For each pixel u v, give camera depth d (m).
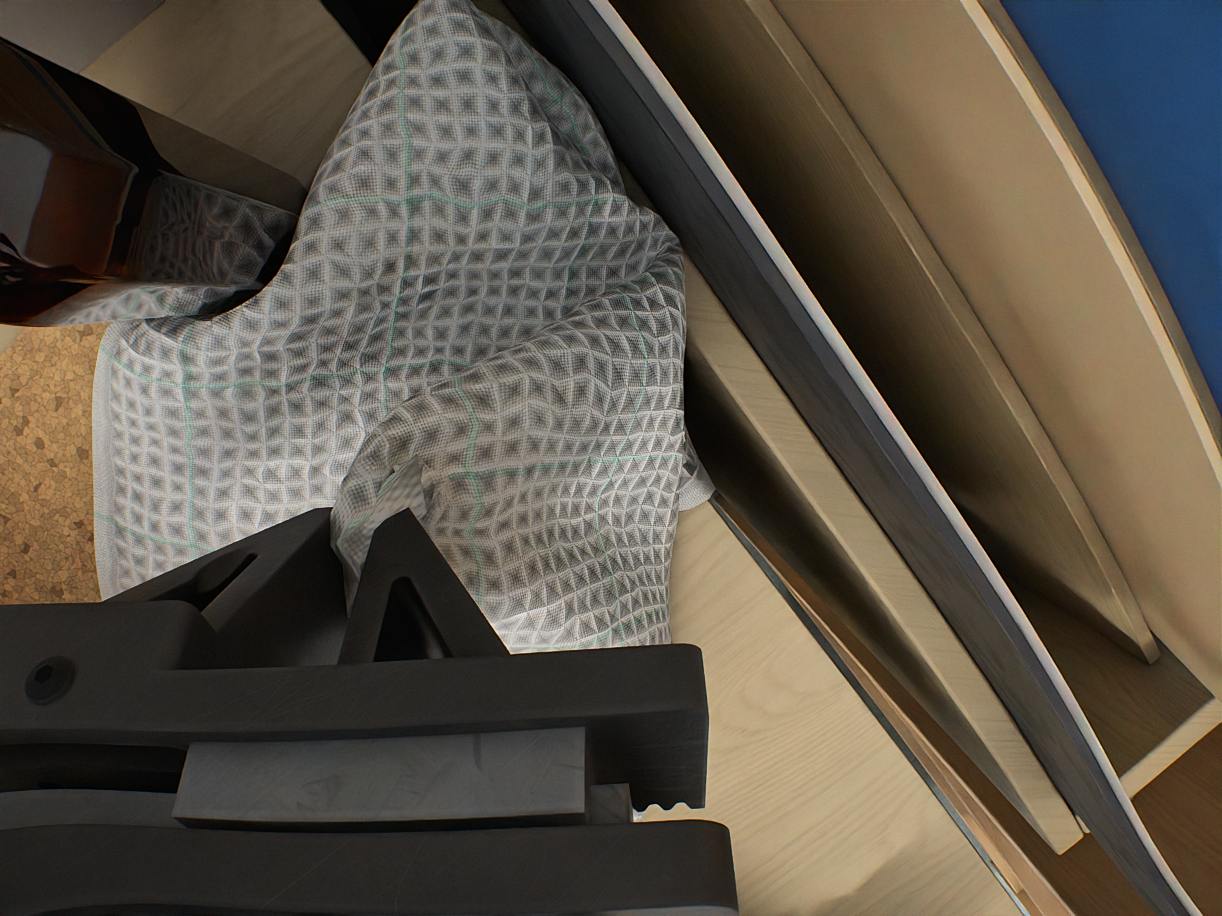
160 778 0.083
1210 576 0.215
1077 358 0.221
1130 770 0.307
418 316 0.194
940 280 0.292
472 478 0.146
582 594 0.181
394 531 0.124
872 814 0.270
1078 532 0.326
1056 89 0.279
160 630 0.082
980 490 0.405
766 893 0.273
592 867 0.064
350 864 0.064
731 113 0.351
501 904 0.062
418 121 0.167
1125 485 0.250
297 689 0.076
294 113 0.201
